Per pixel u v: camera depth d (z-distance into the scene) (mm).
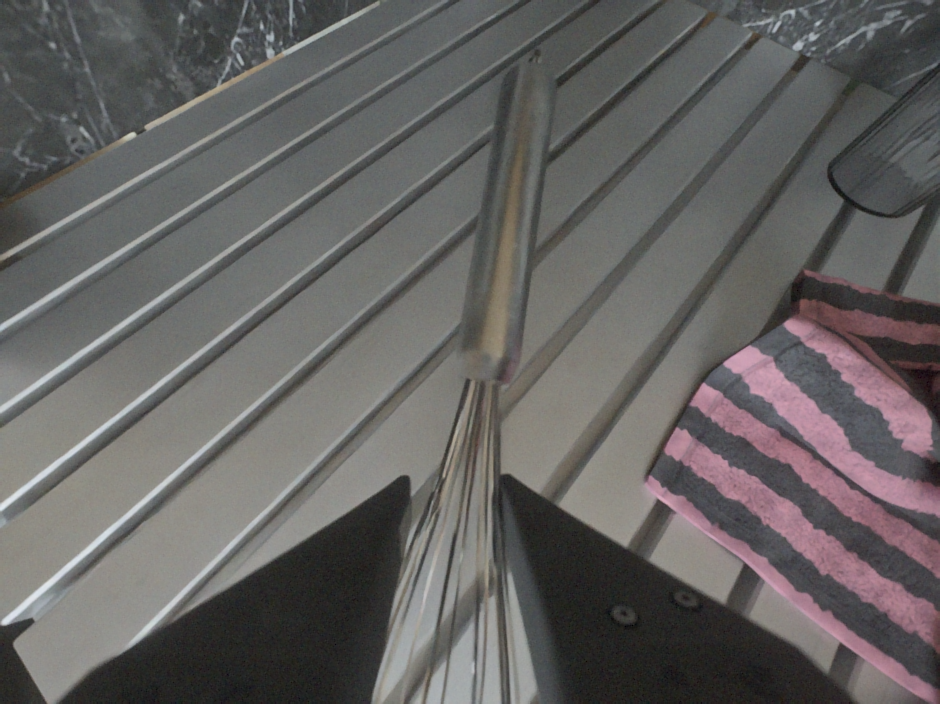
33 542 161
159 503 178
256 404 188
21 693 737
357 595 61
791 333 173
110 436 186
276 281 214
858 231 245
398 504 97
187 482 183
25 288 206
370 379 194
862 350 178
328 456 184
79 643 148
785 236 241
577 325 224
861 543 168
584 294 219
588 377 199
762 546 164
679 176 258
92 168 241
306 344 200
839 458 173
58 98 219
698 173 276
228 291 210
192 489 171
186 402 186
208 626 53
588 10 331
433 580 161
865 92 301
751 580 170
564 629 54
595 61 304
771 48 320
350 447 192
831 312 210
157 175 246
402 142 260
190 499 169
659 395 197
